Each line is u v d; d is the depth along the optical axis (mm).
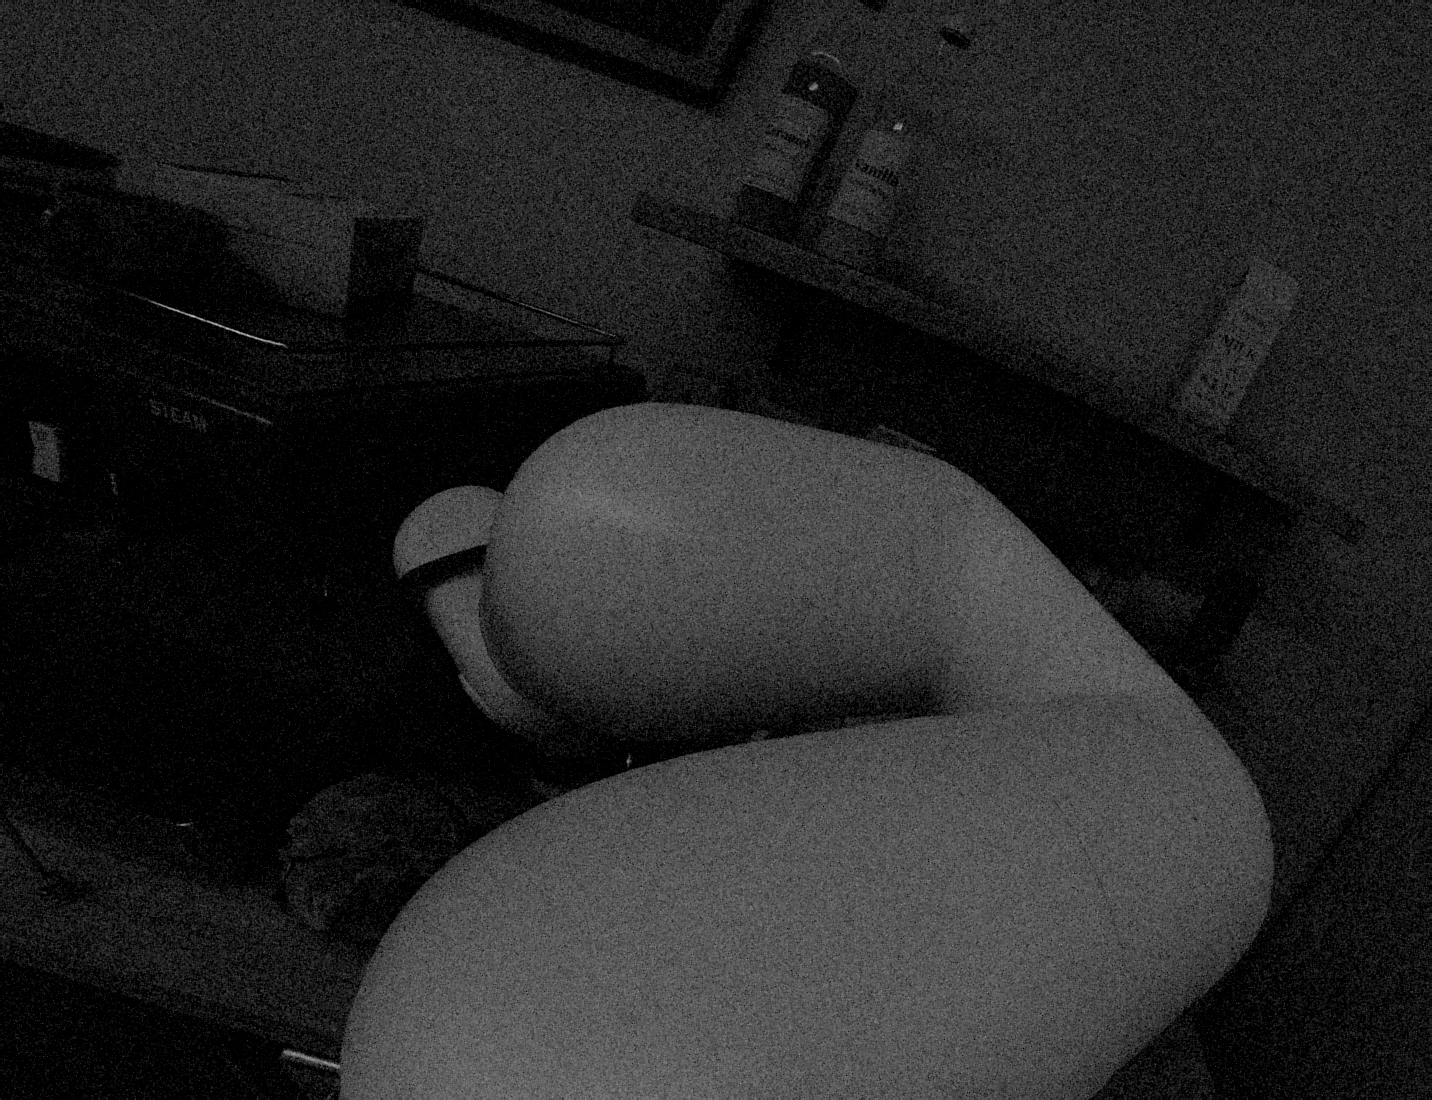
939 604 155
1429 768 1188
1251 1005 1416
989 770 94
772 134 388
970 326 507
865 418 685
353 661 298
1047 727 117
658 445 92
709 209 488
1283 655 1068
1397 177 716
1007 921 78
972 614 163
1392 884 1175
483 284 407
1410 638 1134
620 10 322
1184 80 584
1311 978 1277
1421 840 1149
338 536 199
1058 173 608
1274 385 834
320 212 178
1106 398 584
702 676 106
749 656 113
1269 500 734
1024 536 171
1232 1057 1410
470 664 181
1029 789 96
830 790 71
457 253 375
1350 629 1084
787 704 131
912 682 162
